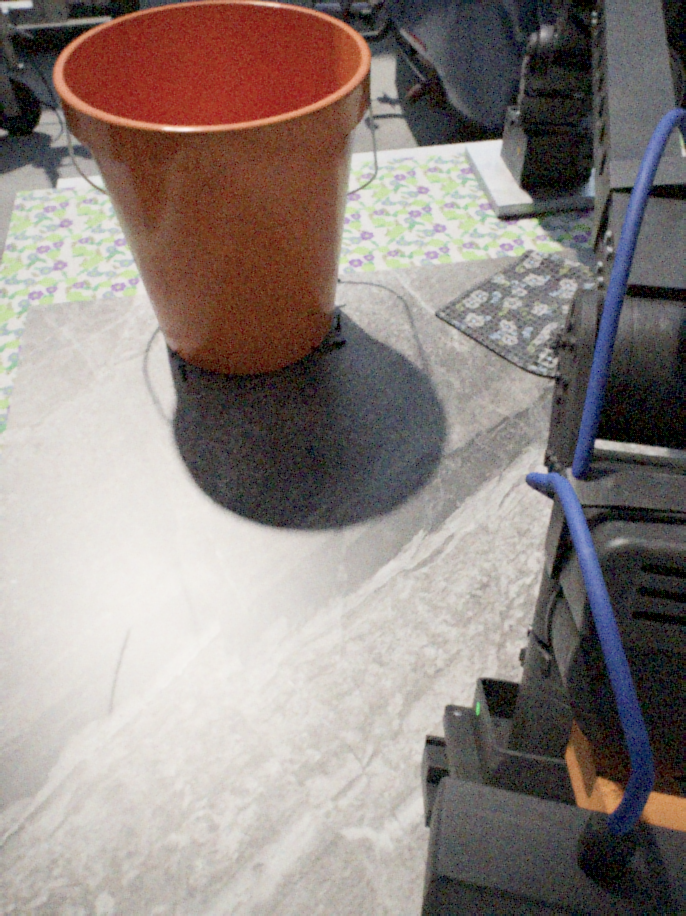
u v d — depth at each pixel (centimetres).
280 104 78.8
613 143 37.1
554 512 26.4
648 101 39.4
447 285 89.8
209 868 49.3
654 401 27.5
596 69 46.3
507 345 82.1
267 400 77.4
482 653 58.8
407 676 57.6
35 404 77.4
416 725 55.2
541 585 31.7
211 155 58.1
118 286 91.0
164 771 53.3
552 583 30.6
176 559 64.9
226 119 80.5
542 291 87.8
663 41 43.4
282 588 62.8
